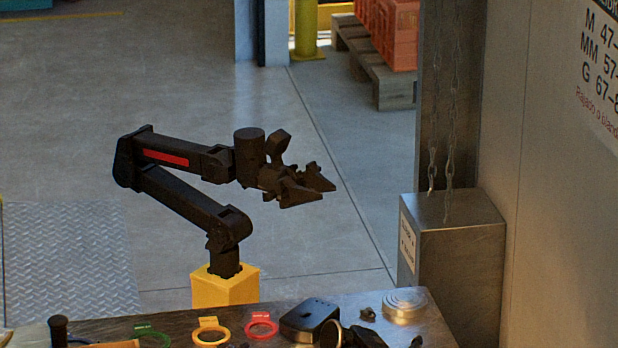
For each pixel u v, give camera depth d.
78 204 5.334
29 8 7.125
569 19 2.864
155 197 3.108
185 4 7.305
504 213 3.369
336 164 5.666
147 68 6.548
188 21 7.087
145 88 6.342
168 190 3.078
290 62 6.619
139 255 5.026
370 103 6.203
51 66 6.570
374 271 4.927
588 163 2.830
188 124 6.003
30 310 4.648
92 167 5.643
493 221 3.363
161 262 4.982
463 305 3.429
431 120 3.390
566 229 2.980
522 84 3.170
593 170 2.808
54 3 7.319
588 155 2.827
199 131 5.941
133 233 5.167
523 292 3.283
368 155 5.745
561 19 2.907
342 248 5.069
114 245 5.075
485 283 3.415
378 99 6.104
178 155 3.022
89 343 2.857
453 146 3.275
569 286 2.991
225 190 5.467
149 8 7.253
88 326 2.923
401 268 3.528
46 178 5.558
